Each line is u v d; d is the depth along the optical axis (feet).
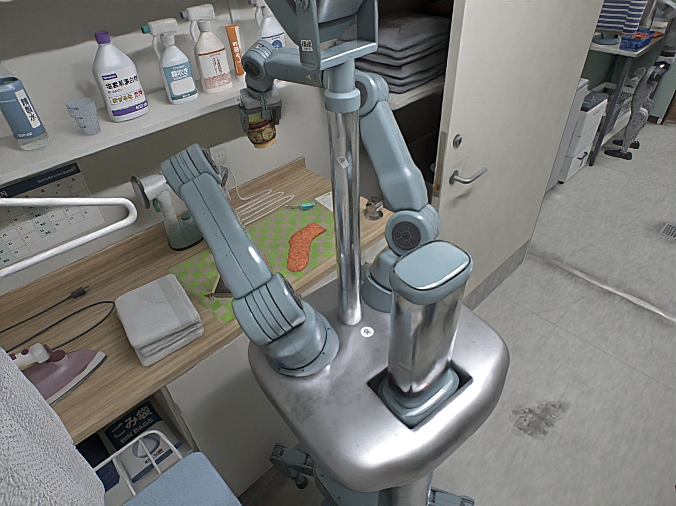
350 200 2.585
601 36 9.952
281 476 5.661
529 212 7.461
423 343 2.386
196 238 4.745
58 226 4.160
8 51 3.345
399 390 2.742
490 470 5.622
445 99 4.284
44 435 1.256
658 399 6.292
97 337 3.827
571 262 8.594
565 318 7.510
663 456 5.676
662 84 12.652
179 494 2.926
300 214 5.152
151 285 3.819
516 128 5.552
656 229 9.290
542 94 5.646
